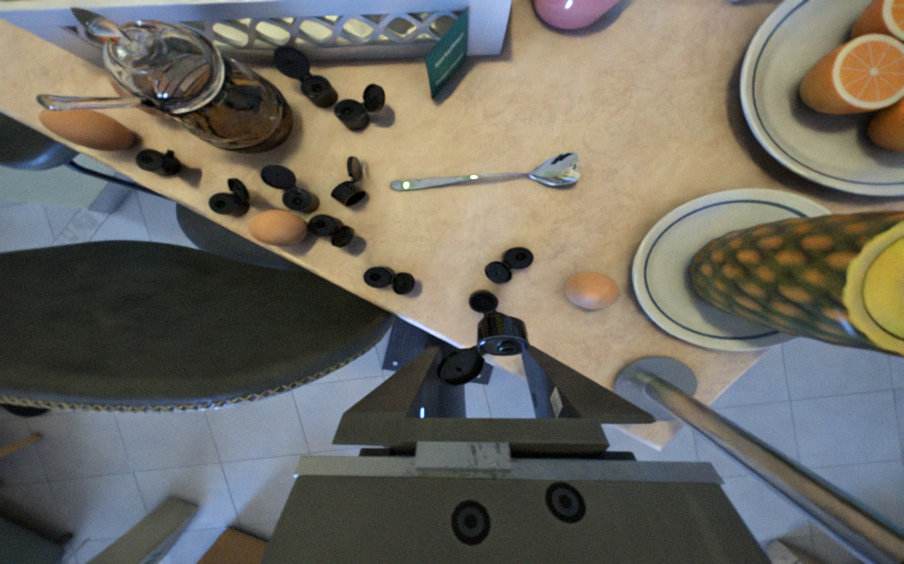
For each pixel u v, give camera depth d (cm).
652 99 27.9
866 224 16.6
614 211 28.9
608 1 24.4
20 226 123.7
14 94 29.6
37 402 20.3
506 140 28.6
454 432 7.6
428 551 5.9
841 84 23.0
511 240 29.4
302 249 30.0
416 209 29.4
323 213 29.7
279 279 44.9
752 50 25.1
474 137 28.7
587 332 29.9
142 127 29.5
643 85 27.8
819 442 121.7
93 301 30.6
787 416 121.2
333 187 29.4
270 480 129.9
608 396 9.4
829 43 26.4
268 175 26.7
